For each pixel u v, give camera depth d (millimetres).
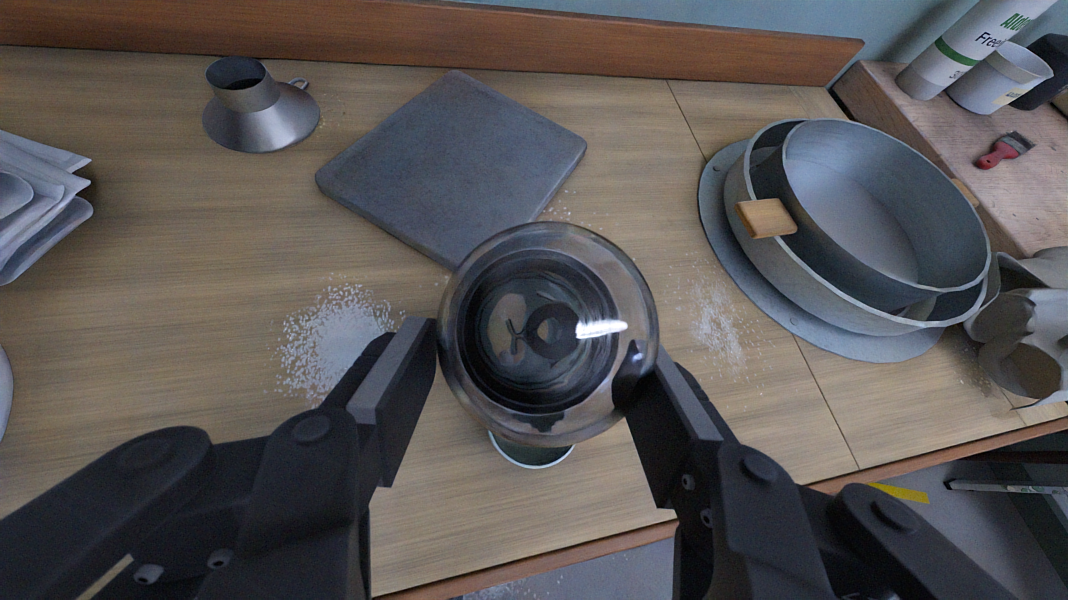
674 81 521
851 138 429
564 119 445
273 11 365
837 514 54
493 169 370
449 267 323
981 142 511
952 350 385
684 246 386
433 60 437
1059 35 537
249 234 310
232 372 262
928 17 520
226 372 261
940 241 400
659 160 440
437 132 380
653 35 456
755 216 338
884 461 316
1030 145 513
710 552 59
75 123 330
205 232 305
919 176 415
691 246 388
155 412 243
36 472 220
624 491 270
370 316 296
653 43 466
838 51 525
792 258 333
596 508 262
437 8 388
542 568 241
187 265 290
